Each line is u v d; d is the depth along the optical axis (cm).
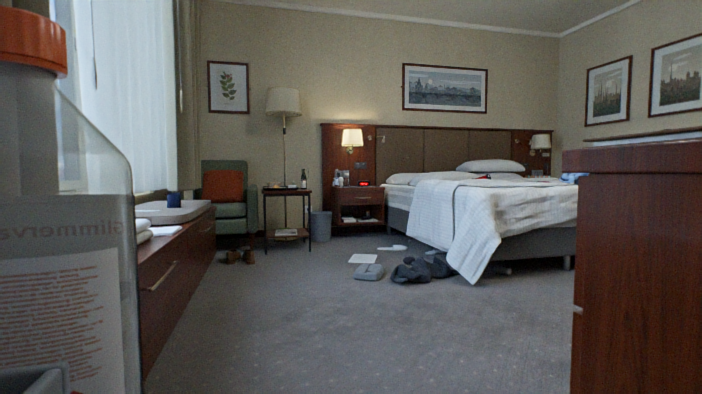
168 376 125.1
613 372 47.4
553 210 236.5
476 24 438.8
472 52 443.8
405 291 213.5
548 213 235.7
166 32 205.0
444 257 298.3
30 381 10.3
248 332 159.4
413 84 426.2
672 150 39.3
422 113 432.9
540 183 252.5
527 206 230.3
